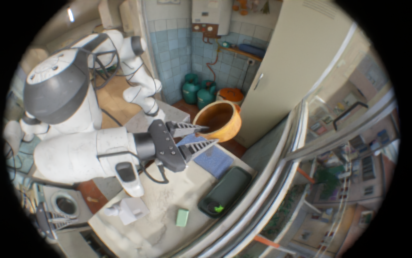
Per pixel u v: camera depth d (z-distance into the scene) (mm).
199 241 277
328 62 253
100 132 120
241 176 510
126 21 914
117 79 2528
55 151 63
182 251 266
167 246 290
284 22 255
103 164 106
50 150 58
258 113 934
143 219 364
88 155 96
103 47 117
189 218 392
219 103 316
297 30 248
